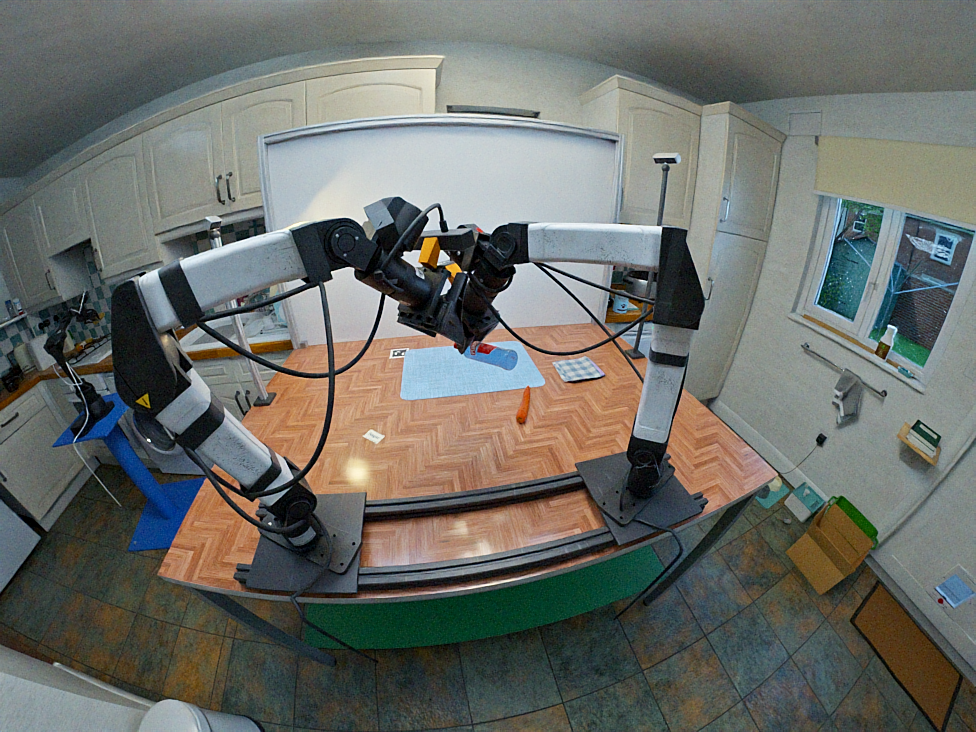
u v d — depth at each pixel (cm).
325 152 83.1
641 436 43.9
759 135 112.9
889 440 76.9
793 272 134.8
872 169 67.0
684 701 56.6
